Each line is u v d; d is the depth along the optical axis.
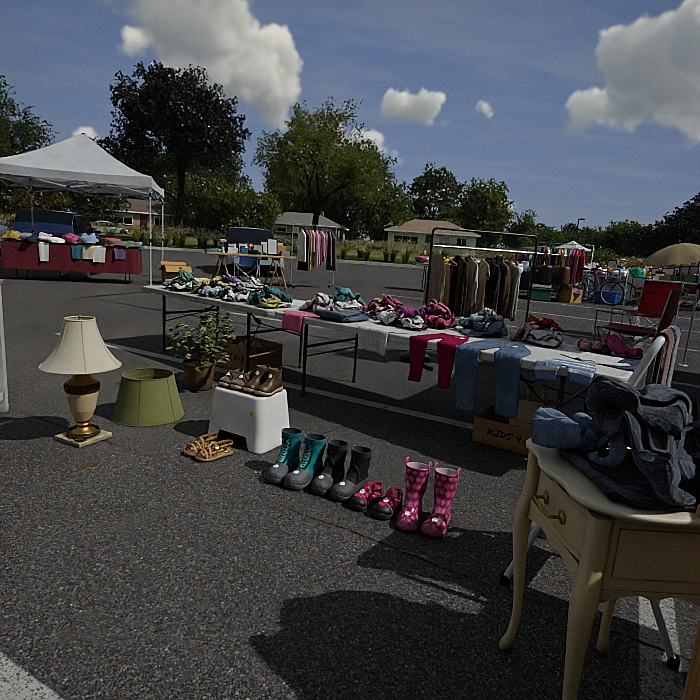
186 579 1.715
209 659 1.398
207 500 2.236
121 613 1.542
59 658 1.367
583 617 1.050
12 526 1.944
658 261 7.424
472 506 2.348
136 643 1.434
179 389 3.799
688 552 1.045
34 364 4.197
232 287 4.368
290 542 1.967
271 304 3.967
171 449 2.736
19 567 1.716
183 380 4.040
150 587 1.664
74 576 1.691
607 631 1.483
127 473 2.432
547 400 3.133
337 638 1.504
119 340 5.330
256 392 2.765
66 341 2.599
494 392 4.334
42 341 5.038
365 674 1.385
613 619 1.667
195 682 1.323
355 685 1.348
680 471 1.060
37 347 4.780
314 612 1.603
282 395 2.887
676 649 1.555
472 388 2.887
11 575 1.674
